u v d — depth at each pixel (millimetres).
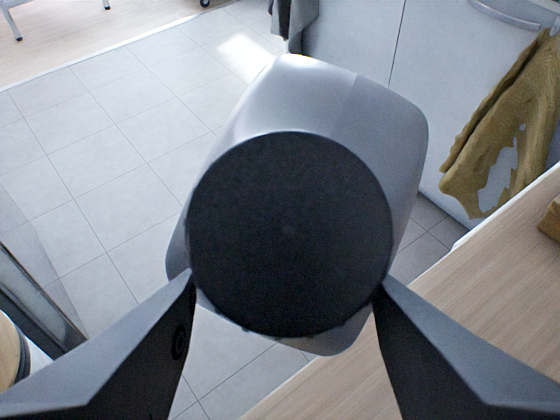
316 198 95
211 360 1376
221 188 96
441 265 507
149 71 2372
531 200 563
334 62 1733
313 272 94
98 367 79
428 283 493
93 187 1852
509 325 459
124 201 1798
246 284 94
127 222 1729
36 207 1792
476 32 1188
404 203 137
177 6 2816
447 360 80
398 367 104
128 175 1889
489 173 1385
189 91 2249
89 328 1455
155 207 1773
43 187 1861
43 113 2173
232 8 2778
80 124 2112
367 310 136
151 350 93
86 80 2338
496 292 483
